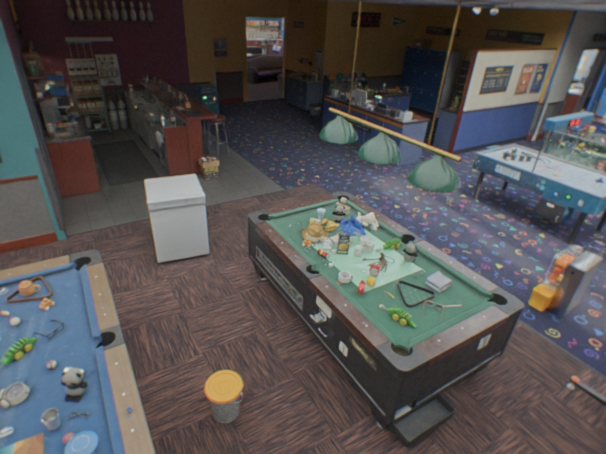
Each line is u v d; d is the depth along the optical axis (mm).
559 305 4021
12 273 3118
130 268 4544
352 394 3180
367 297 3088
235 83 11914
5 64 3938
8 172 4373
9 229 4639
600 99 8271
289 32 11926
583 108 10334
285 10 11691
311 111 11088
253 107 11711
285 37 12094
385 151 2950
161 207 4219
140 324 3772
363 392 2894
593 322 4035
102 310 2789
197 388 3175
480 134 8728
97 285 3028
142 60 9086
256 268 4396
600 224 5716
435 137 8828
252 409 3029
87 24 8246
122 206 5878
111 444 2001
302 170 7422
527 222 5914
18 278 3067
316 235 3761
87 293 2943
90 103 8545
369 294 3121
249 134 9310
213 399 2763
